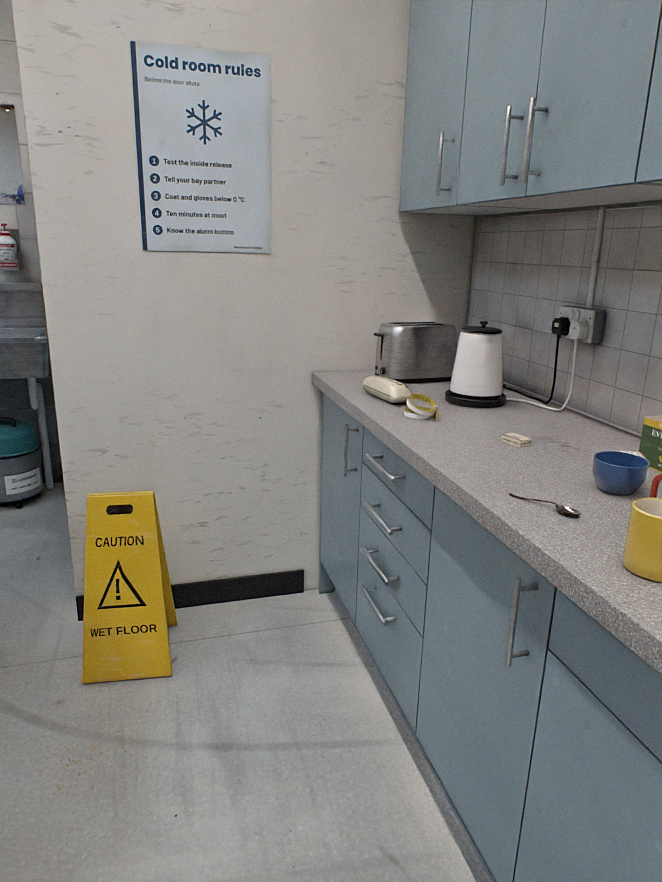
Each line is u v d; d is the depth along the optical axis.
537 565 0.965
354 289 2.240
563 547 0.962
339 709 1.895
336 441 2.154
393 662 1.730
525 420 1.685
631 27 1.110
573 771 0.973
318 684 2.001
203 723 1.826
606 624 0.821
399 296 2.293
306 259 2.162
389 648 1.755
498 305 2.165
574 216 1.756
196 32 1.879
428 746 1.525
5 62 2.990
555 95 1.322
